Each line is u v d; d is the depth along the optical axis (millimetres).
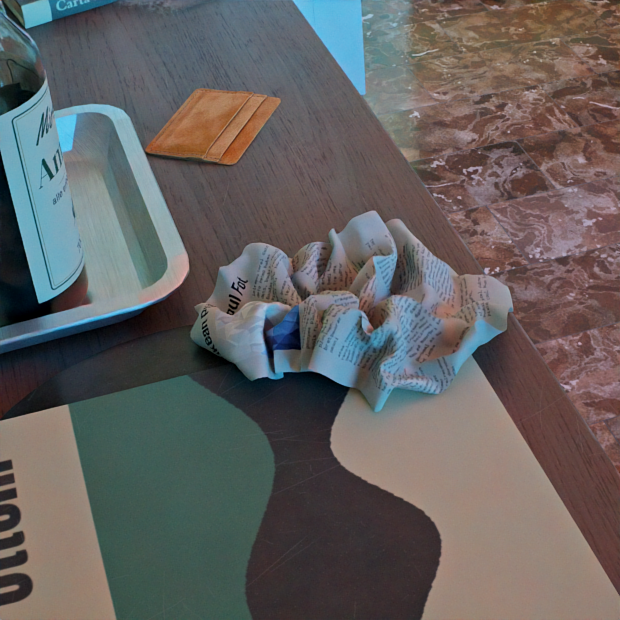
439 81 2629
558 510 559
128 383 656
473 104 2539
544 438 621
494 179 2305
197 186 834
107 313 682
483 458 590
